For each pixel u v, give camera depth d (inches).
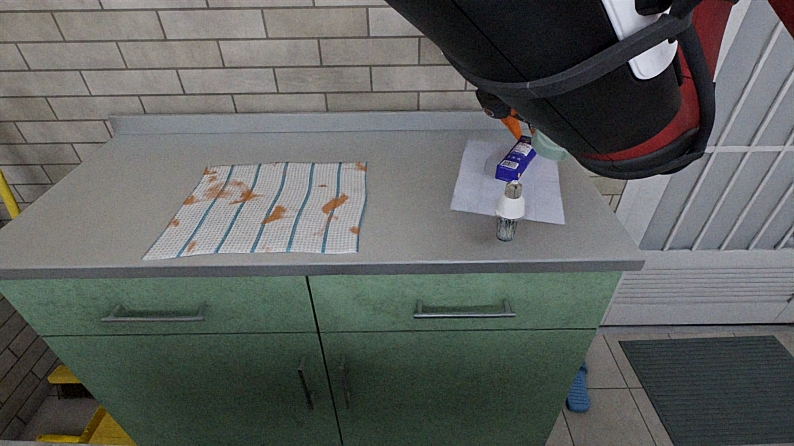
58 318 30.71
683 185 47.46
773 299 59.82
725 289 58.20
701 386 54.75
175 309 30.18
